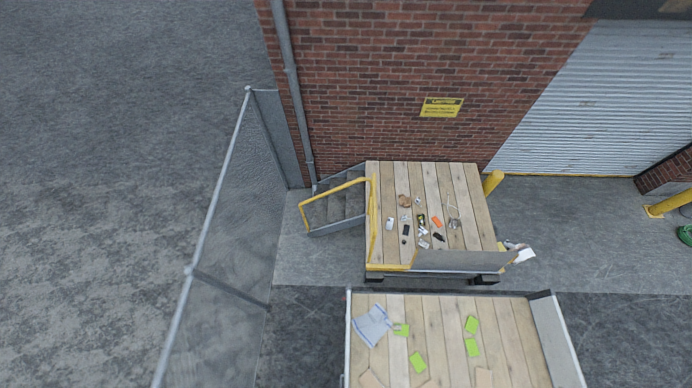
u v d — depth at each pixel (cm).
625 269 402.4
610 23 261.4
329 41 243.5
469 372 263.8
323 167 415.8
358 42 243.7
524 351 273.1
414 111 313.2
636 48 281.8
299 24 231.2
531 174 484.1
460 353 271.8
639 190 471.8
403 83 280.3
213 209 216.7
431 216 348.8
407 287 387.2
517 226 436.4
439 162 393.0
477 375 261.3
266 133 342.6
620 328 362.2
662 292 386.1
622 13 217.3
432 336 279.2
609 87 324.4
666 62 294.4
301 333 356.6
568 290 386.6
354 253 411.9
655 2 210.0
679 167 414.7
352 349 272.9
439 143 361.0
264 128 334.6
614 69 301.9
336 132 347.0
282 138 357.9
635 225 438.7
